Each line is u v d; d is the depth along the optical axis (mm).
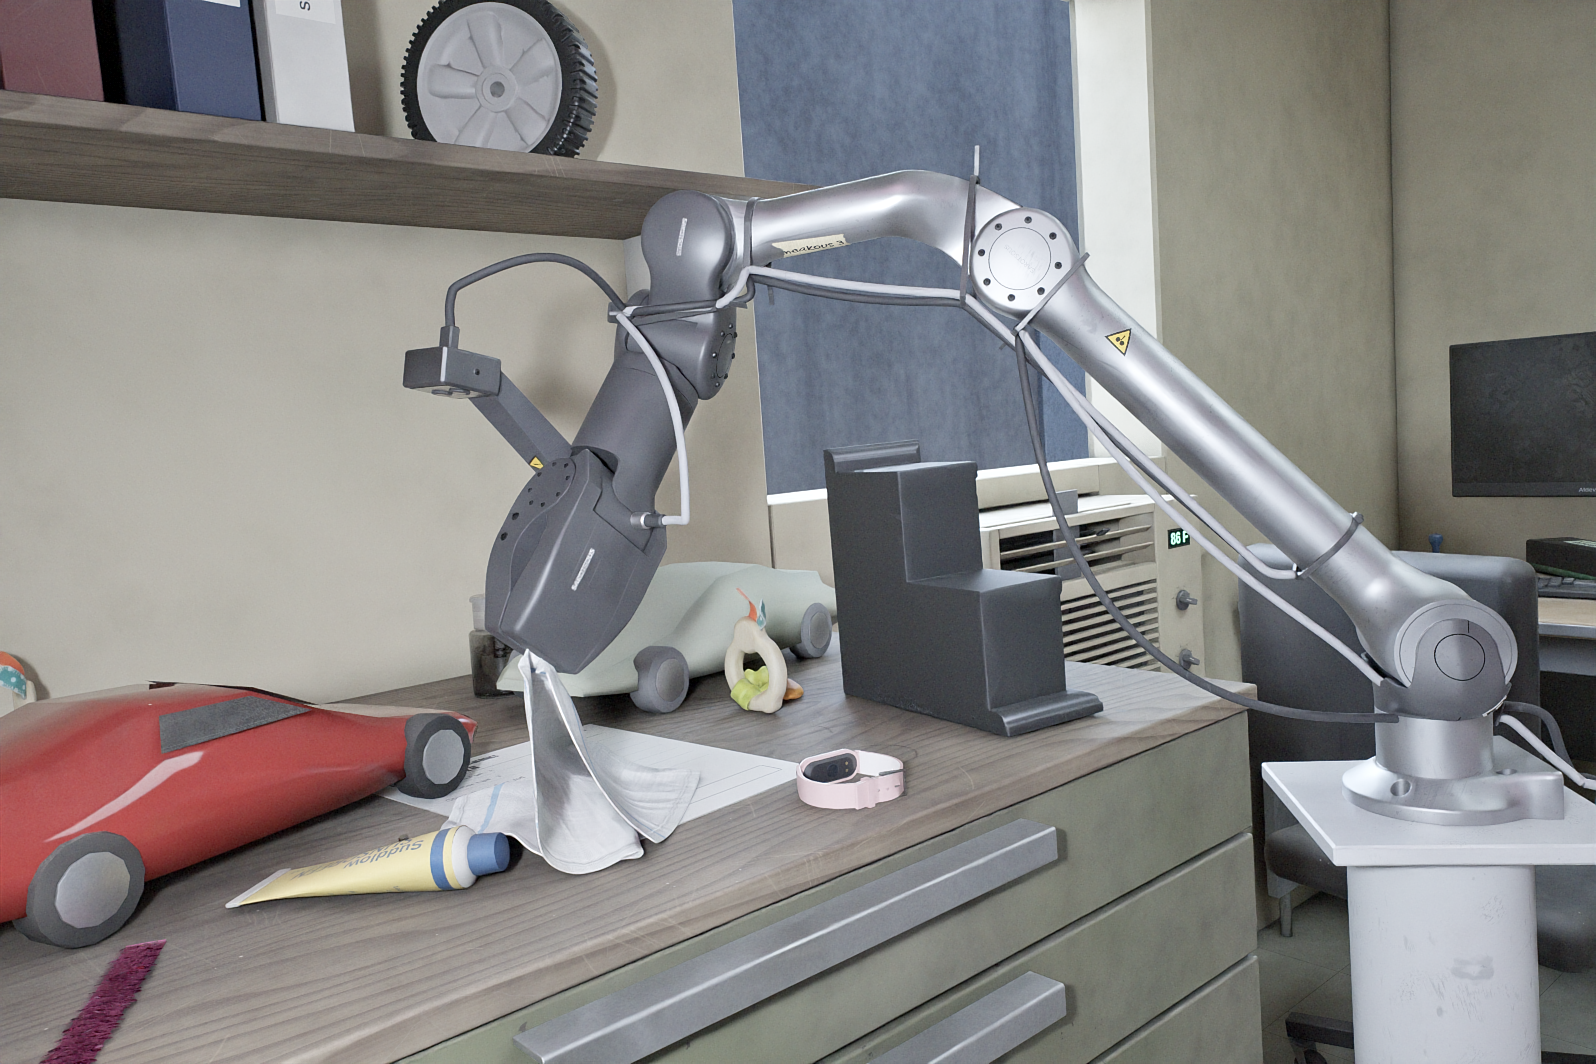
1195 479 2396
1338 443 2806
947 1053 761
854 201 797
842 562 1107
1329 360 2768
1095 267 2393
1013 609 962
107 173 1001
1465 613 707
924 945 788
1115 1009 935
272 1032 544
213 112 924
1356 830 721
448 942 627
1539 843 685
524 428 766
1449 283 2889
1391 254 2973
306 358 1243
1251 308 2529
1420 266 2933
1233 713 1040
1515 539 2842
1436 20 2854
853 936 702
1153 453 2340
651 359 789
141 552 1146
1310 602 1706
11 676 979
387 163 1022
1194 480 2394
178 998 586
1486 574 1495
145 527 1148
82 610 1115
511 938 626
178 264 1163
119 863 668
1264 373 2571
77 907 648
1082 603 1817
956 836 807
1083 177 2392
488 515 1381
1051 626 985
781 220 809
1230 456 756
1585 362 2495
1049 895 877
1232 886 1051
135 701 748
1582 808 736
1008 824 842
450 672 1353
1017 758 885
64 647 1106
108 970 625
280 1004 571
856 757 864
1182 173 2342
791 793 838
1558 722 2708
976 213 800
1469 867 720
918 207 793
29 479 1086
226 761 736
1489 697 702
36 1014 581
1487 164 2805
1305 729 1735
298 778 775
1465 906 723
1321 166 2721
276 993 583
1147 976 964
